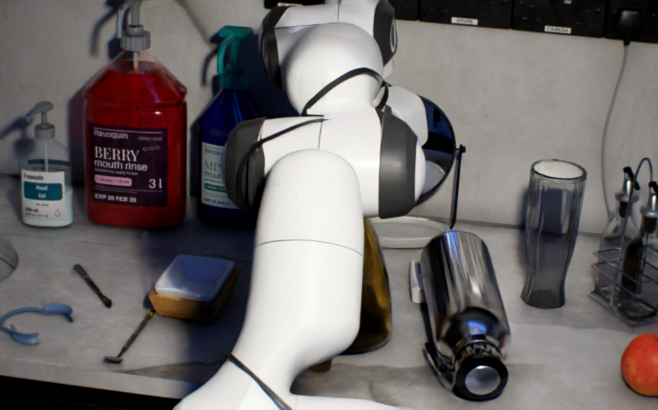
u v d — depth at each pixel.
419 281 1.917
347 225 1.279
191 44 2.139
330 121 1.397
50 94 2.209
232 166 1.384
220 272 1.882
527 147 2.120
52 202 2.059
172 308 1.805
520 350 1.782
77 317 1.808
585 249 2.106
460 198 2.170
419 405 1.637
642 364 1.646
